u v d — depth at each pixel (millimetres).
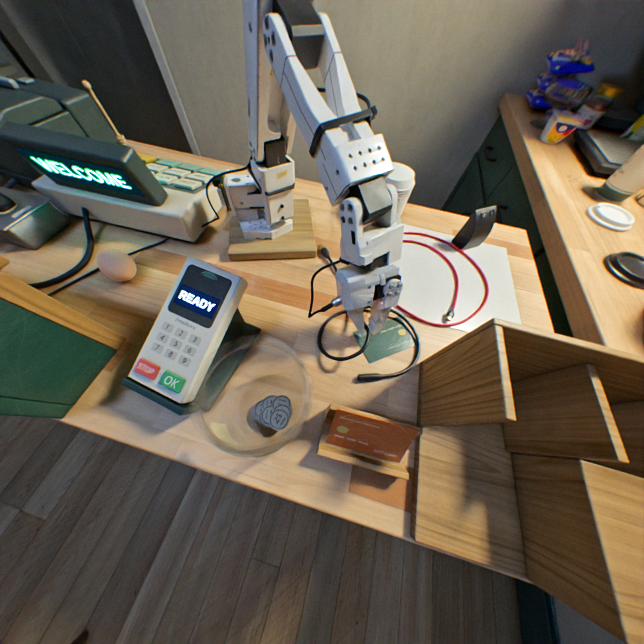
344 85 166
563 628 711
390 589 838
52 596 776
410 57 885
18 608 758
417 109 1007
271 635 766
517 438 233
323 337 309
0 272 169
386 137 1125
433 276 377
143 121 1446
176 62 1097
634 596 145
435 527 208
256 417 247
